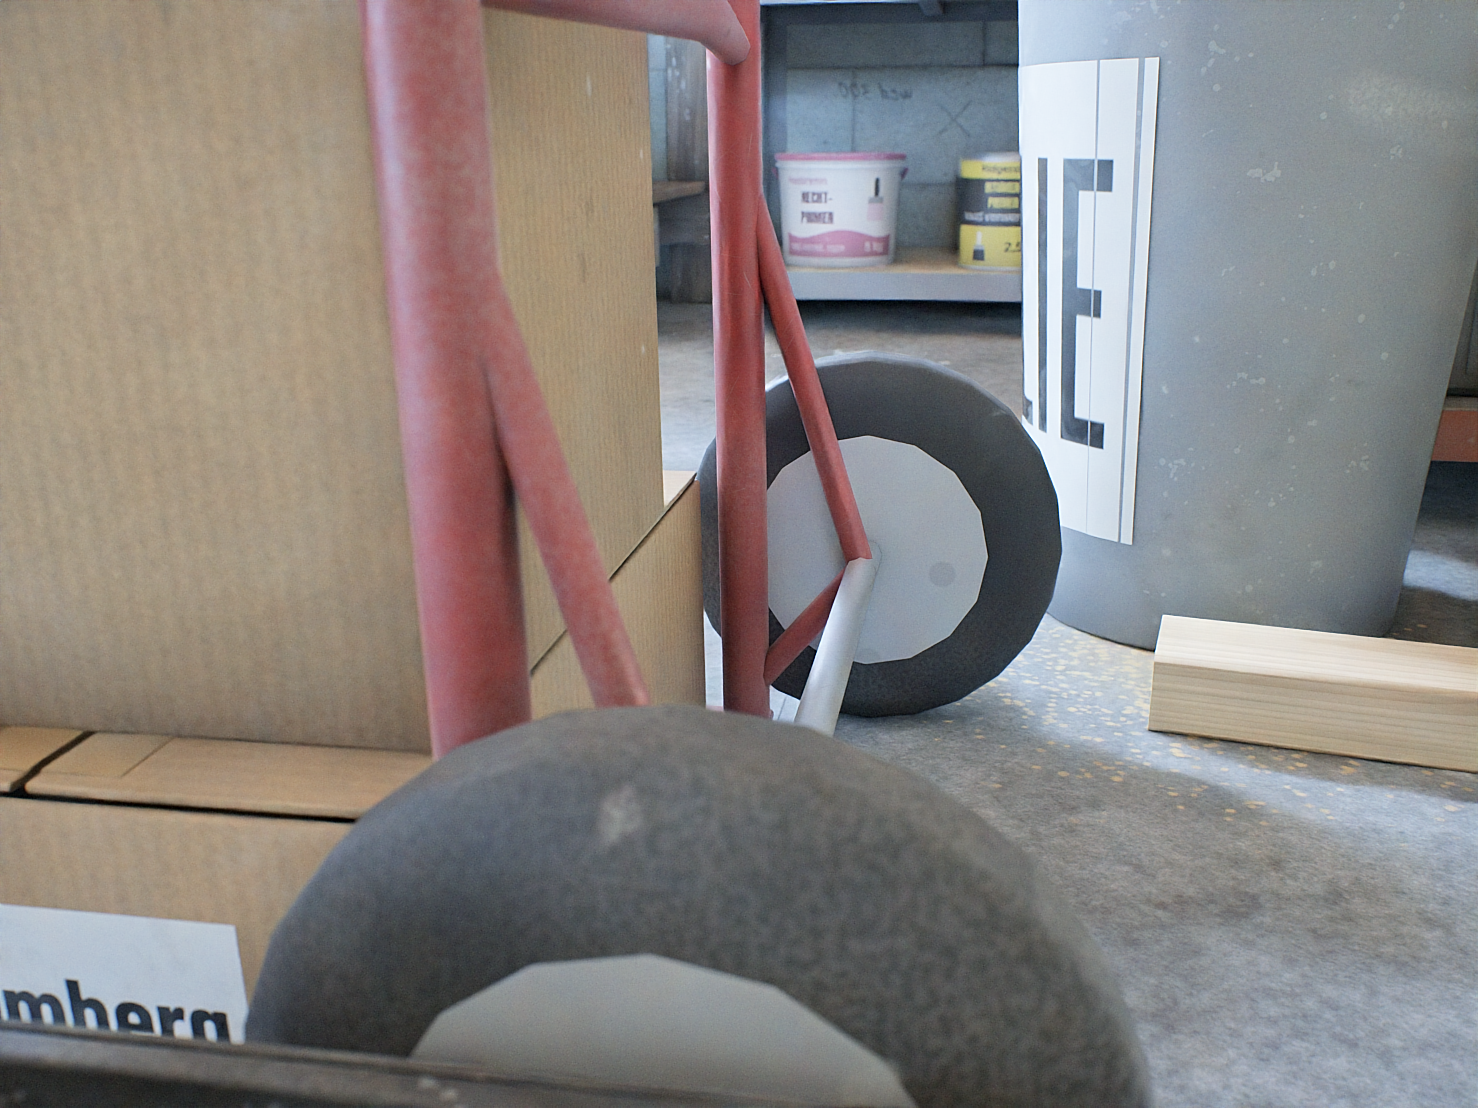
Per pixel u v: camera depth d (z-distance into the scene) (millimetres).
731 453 647
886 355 680
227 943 354
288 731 372
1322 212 707
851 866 245
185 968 359
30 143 332
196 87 320
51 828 353
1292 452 757
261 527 354
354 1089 236
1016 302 2449
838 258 2092
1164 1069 462
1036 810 637
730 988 250
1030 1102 248
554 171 431
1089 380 798
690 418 1500
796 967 247
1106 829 619
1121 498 803
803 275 2057
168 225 332
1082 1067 250
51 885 359
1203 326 743
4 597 375
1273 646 716
